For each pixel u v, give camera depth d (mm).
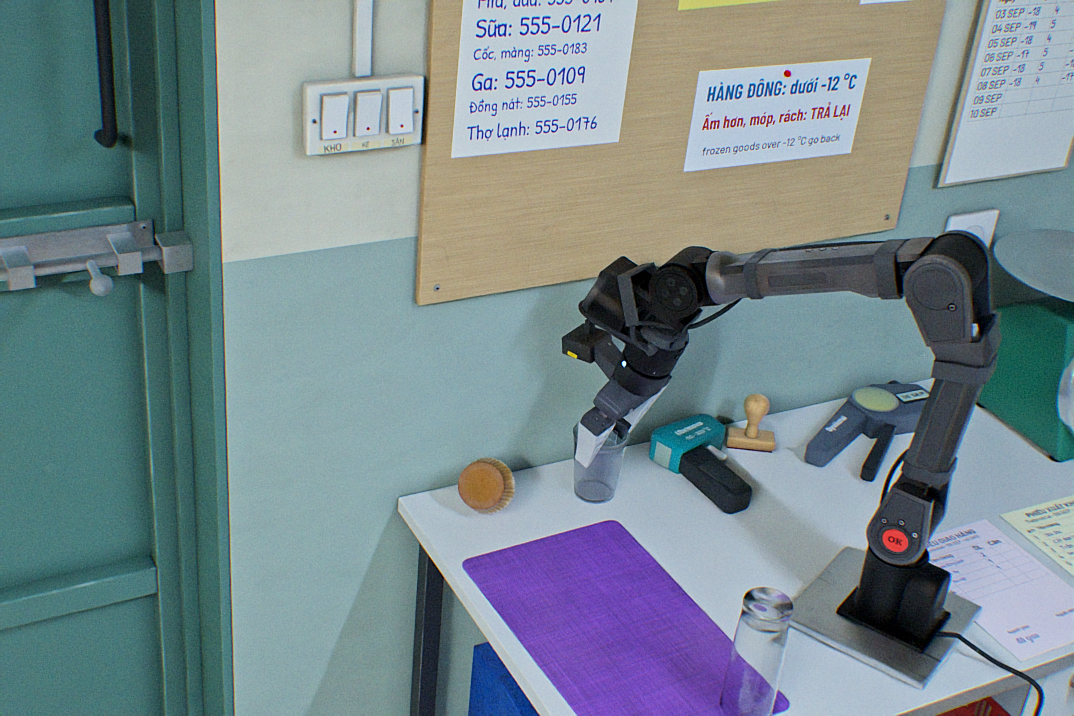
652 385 1582
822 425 1912
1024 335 1885
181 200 1485
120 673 1815
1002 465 1864
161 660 1808
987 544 1705
